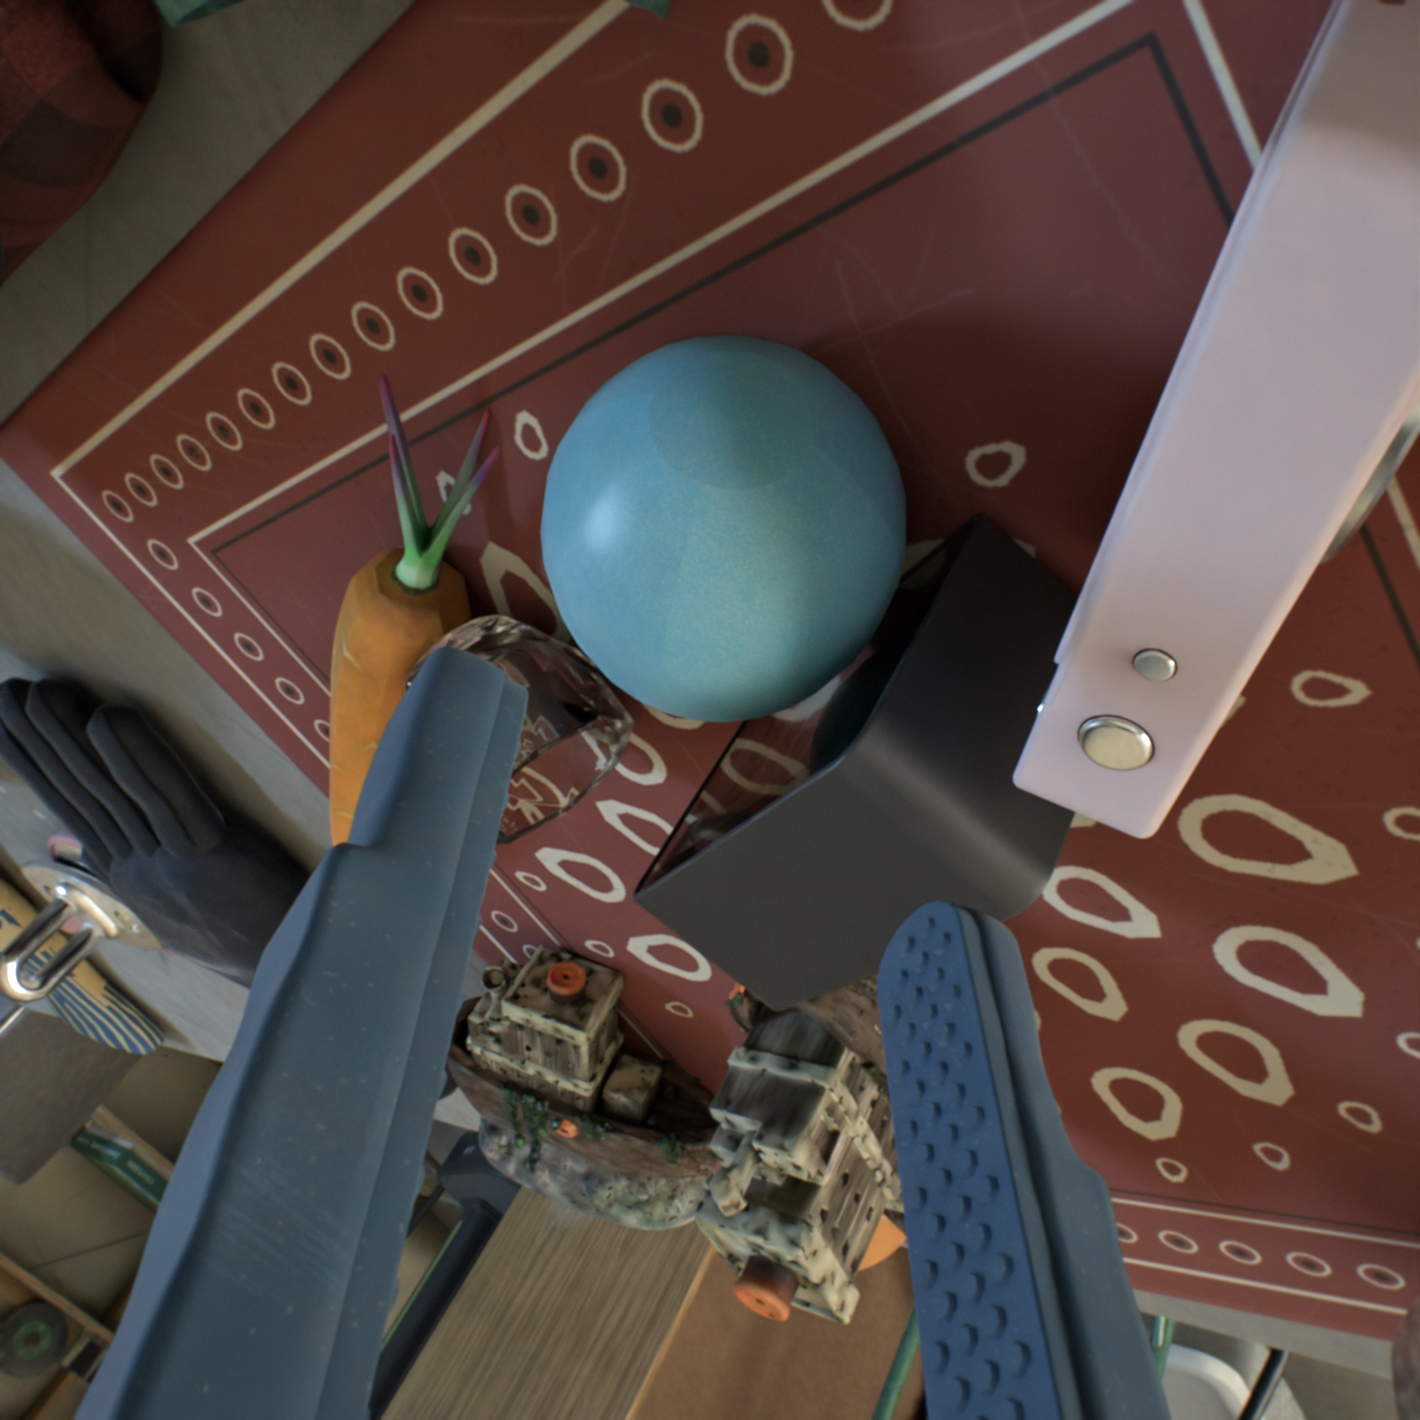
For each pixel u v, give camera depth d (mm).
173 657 408
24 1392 3254
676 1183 426
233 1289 75
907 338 197
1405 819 215
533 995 402
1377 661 197
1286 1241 329
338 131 223
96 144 221
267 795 451
